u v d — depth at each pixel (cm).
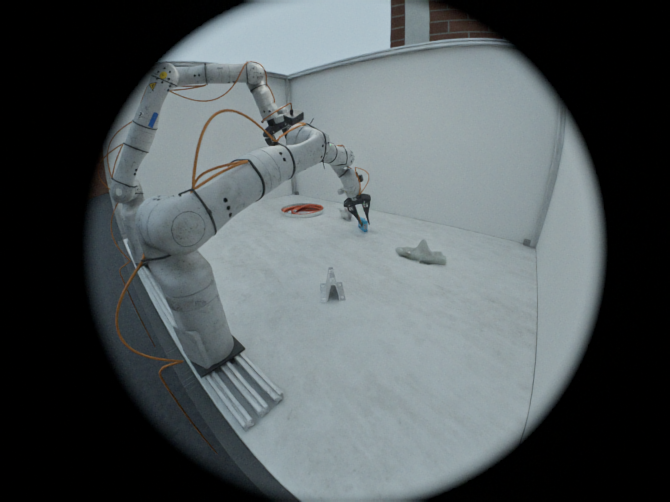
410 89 116.1
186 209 32.0
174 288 35.1
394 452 32.1
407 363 47.7
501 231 111.6
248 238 110.0
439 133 115.2
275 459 30.8
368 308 64.2
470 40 88.1
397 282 76.1
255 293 70.1
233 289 71.8
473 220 118.9
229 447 31.9
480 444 31.7
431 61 104.5
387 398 40.7
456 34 101.3
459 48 94.4
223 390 39.4
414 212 139.0
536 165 92.7
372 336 54.8
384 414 37.9
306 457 31.4
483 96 96.6
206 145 136.4
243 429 34.5
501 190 105.7
